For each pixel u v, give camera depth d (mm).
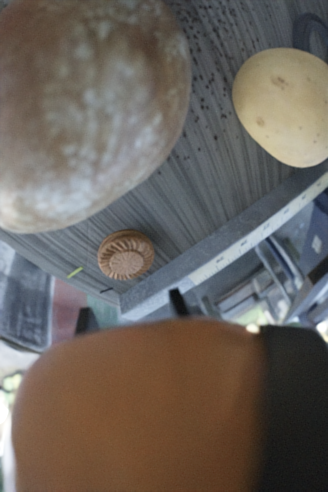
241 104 59
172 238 148
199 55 63
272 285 2213
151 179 107
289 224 1807
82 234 116
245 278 2326
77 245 120
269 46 59
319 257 478
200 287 2024
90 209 50
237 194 138
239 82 55
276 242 582
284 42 55
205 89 77
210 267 154
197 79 72
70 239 114
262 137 63
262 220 138
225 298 2170
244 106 58
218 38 56
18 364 2447
